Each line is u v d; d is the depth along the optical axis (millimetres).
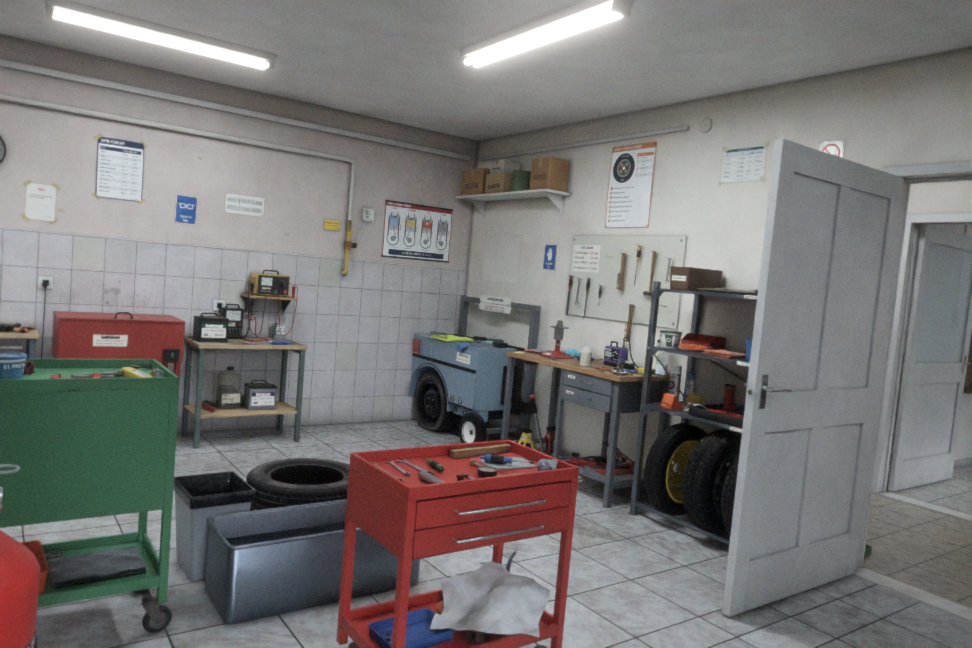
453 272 6669
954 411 5975
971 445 6710
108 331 4573
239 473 4509
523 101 5050
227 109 5317
